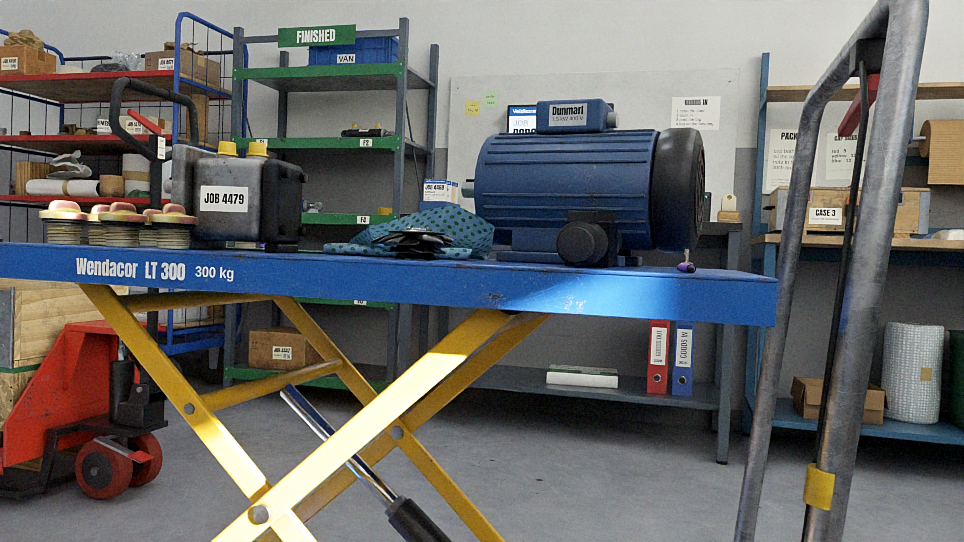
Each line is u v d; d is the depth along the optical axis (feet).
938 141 9.140
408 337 10.041
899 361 9.050
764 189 10.383
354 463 3.124
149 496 6.976
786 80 10.342
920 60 1.814
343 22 12.271
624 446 9.544
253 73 11.093
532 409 11.483
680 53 10.742
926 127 9.347
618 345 11.091
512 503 7.196
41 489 6.673
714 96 10.520
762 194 10.465
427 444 9.246
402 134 10.440
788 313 3.341
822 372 10.292
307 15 12.458
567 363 11.319
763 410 3.365
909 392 8.965
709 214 9.207
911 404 8.956
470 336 2.311
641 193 2.805
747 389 10.358
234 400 2.875
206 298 3.281
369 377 10.963
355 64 10.612
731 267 8.803
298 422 10.112
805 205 3.310
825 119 10.210
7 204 12.662
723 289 1.937
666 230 2.827
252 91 12.795
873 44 2.160
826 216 8.582
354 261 2.240
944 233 8.337
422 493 7.382
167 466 7.918
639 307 2.000
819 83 2.905
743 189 10.536
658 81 10.738
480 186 3.057
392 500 3.083
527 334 3.572
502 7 11.488
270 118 12.705
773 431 10.484
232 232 2.779
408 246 2.410
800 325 10.360
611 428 10.517
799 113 10.303
